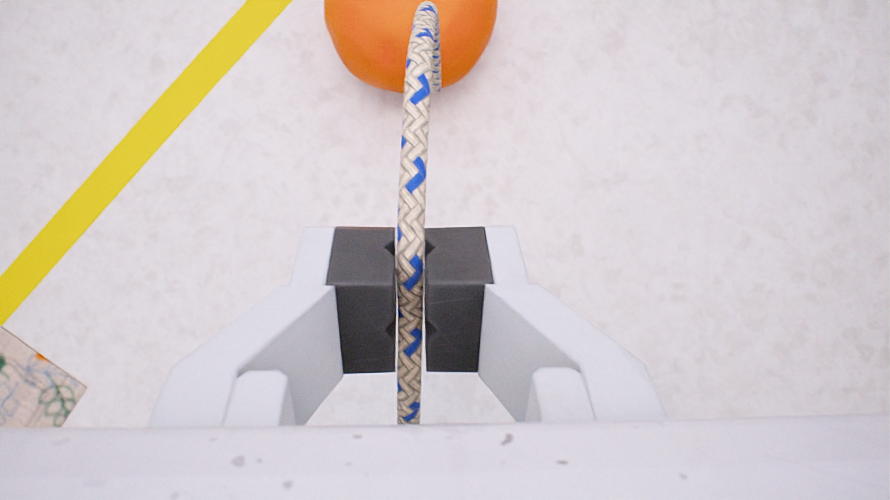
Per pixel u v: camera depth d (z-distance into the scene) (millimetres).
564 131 270
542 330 79
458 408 266
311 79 273
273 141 272
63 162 273
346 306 90
